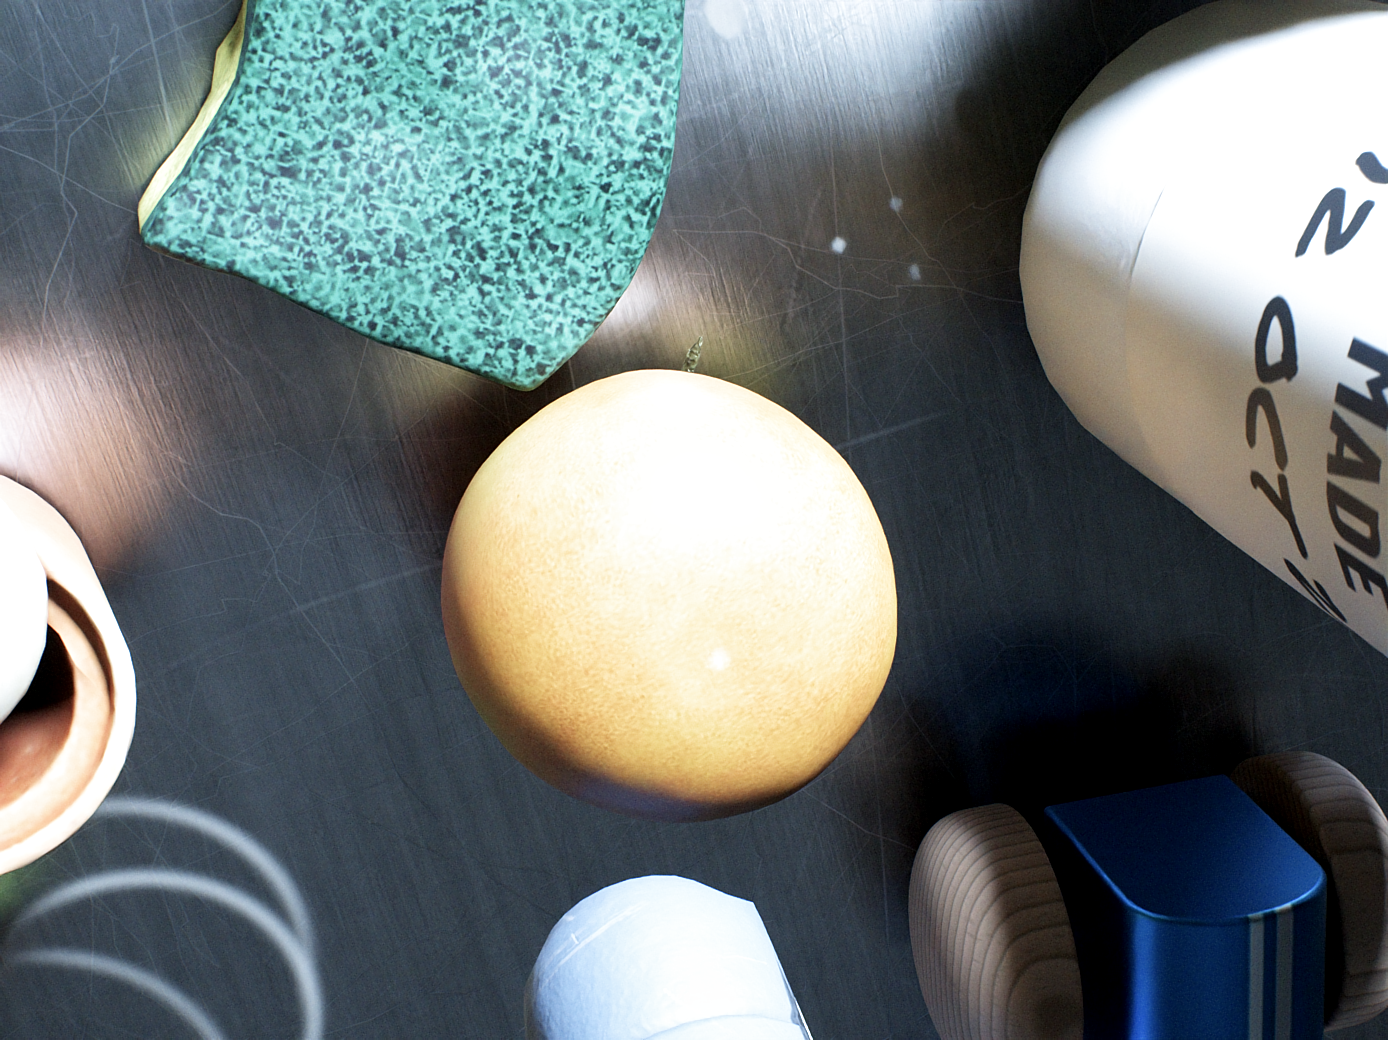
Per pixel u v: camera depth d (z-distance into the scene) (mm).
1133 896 359
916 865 391
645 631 312
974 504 387
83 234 338
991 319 376
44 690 333
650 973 138
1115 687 406
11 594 299
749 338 368
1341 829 378
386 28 312
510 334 330
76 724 319
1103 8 363
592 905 145
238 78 311
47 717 328
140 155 336
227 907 379
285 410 354
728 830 397
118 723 317
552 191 324
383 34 312
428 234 323
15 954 373
